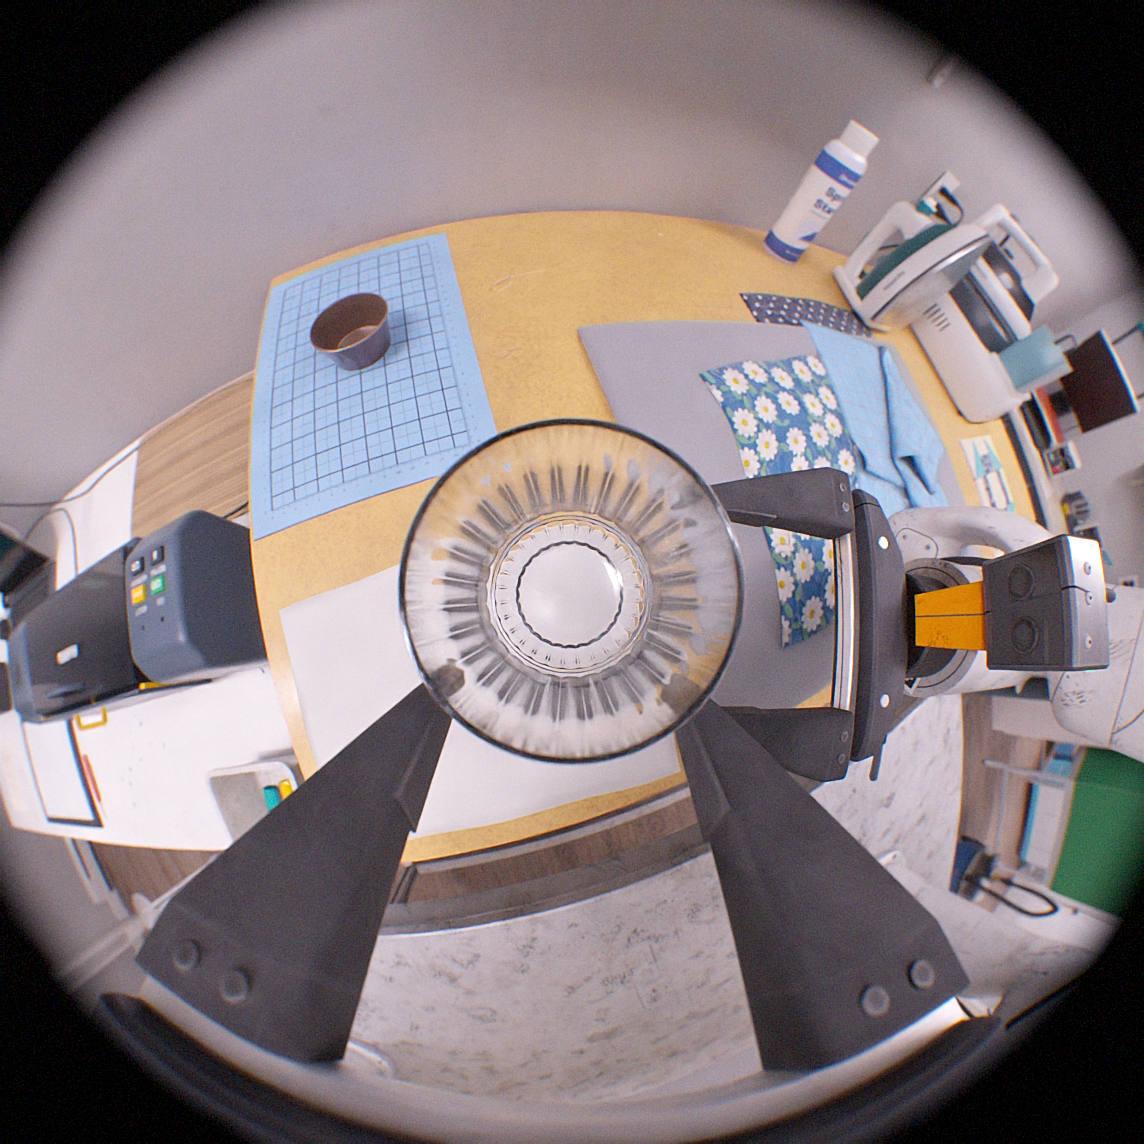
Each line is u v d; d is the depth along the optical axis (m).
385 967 0.195
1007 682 0.109
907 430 0.336
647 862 0.265
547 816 0.244
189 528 0.240
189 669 0.226
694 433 0.290
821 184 0.235
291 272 0.281
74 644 0.181
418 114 0.166
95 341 0.171
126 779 0.274
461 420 0.274
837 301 0.386
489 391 0.284
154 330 0.230
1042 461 0.737
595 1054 0.195
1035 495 0.756
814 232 0.309
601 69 0.149
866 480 0.313
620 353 0.293
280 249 0.251
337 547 0.252
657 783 0.257
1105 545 0.592
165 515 0.345
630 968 0.222
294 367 0.262
